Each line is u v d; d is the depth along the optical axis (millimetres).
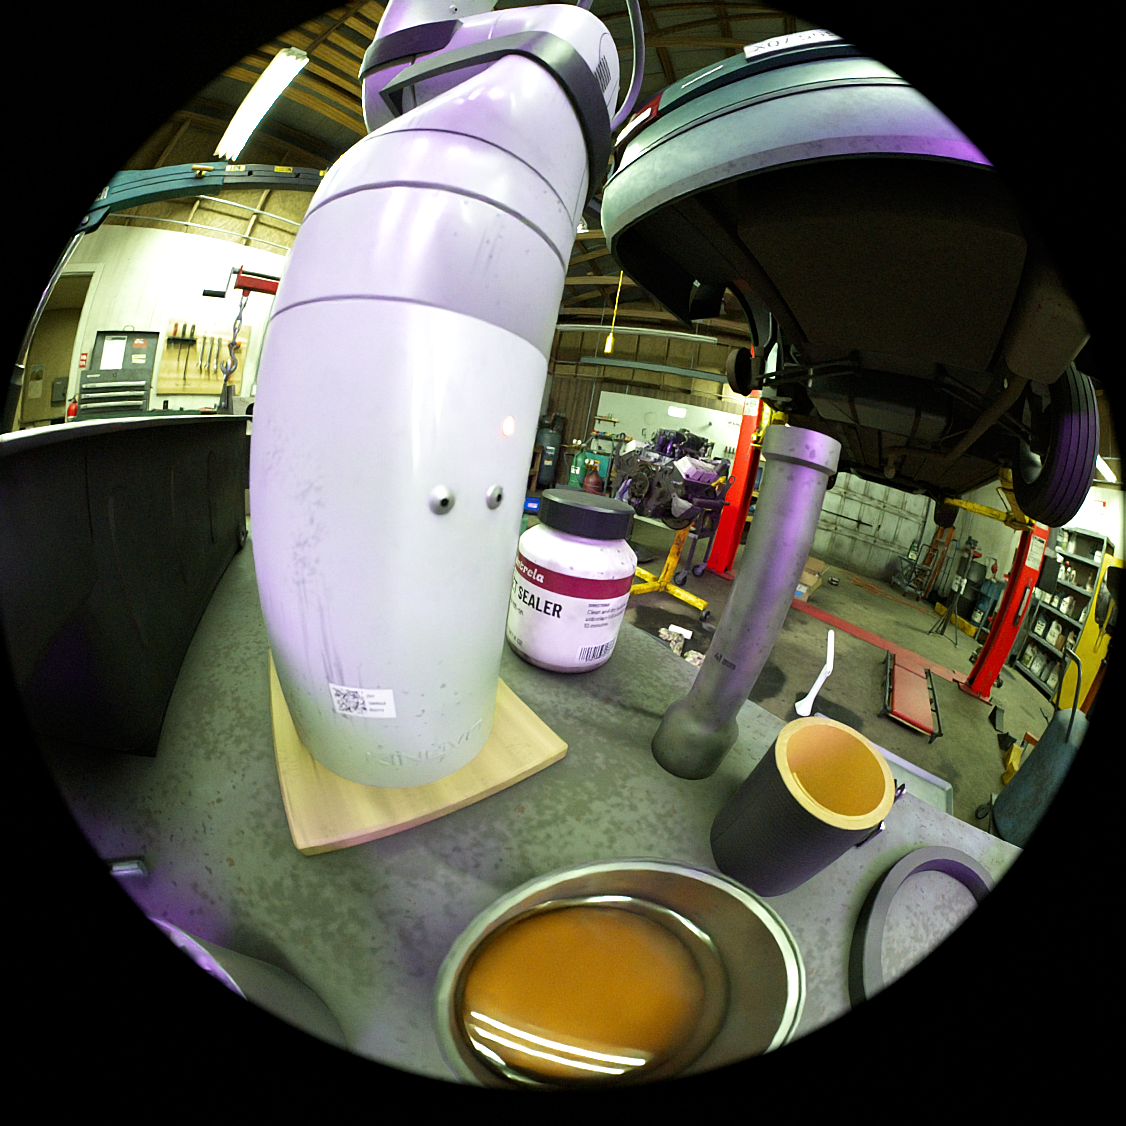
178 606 98
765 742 137
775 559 99
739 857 65
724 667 112
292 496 57
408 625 72
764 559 102
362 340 52
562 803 101
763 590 102
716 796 105
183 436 102
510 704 142
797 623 2228
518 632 190
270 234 1482
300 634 65
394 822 72
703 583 2875
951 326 356
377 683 72
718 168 364
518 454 86
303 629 65
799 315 770
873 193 224
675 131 385
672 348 5773
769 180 398
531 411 88
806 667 1585
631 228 883
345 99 730
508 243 58
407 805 79
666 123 422
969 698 975
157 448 77
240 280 488
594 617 176
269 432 55
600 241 4001
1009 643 808
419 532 68
